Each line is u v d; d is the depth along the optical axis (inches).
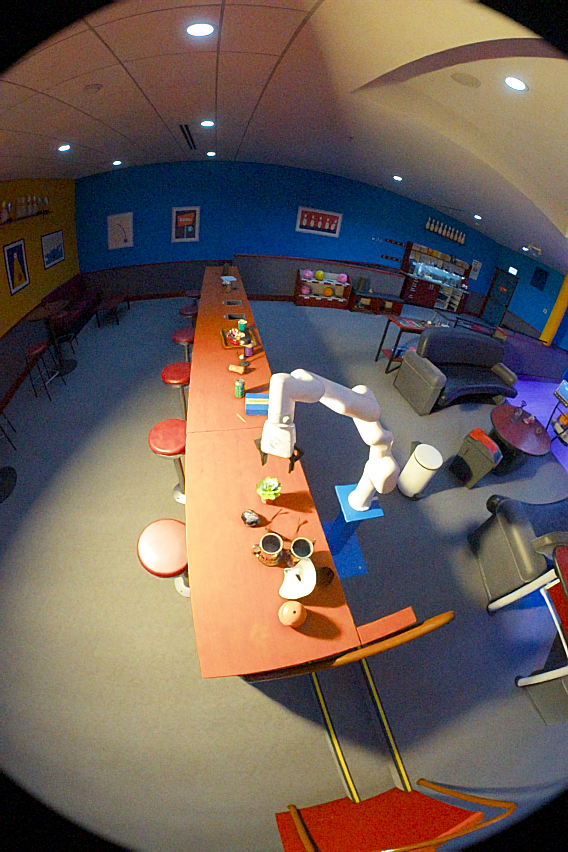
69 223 144.44
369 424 39.08
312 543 41.76
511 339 162.16
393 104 43.65
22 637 38.16
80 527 74.23
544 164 42.86
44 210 102.85
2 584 46.80
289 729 42.65
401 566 71.40
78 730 24.48
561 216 72.18
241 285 150.20
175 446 71.68
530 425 102.12
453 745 28.38
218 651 30.24
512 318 282.99
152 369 147.01
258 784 27.25
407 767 25.79
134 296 225.67
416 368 122.26
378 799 19.26
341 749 34.99
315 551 44.92
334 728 40.06
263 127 82.00
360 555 72.79
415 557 73.81
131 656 49.91
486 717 32.78
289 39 16.89
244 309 120.39
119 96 29.80
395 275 223.77
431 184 128.45
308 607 37.43
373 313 233.66
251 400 69.47
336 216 221.81
